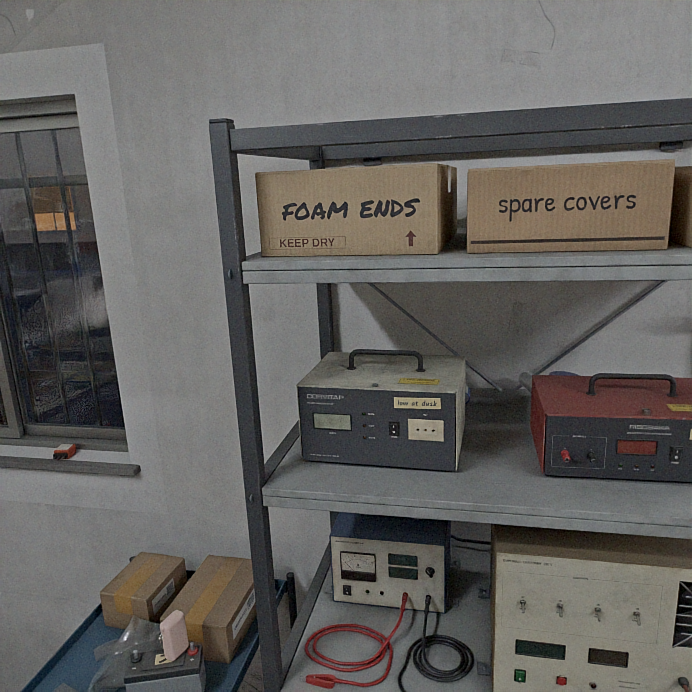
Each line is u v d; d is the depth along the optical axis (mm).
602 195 821
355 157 1338
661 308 1320
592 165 814
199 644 1369
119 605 1469
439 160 1338
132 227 1541
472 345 1432
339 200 900
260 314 1529
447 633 1241
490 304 1398
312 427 1065
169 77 1418
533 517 916
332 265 879
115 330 1632
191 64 1399
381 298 1450
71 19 1432
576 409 977
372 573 1300
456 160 1330
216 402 1624
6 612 2011
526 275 824
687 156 1233
